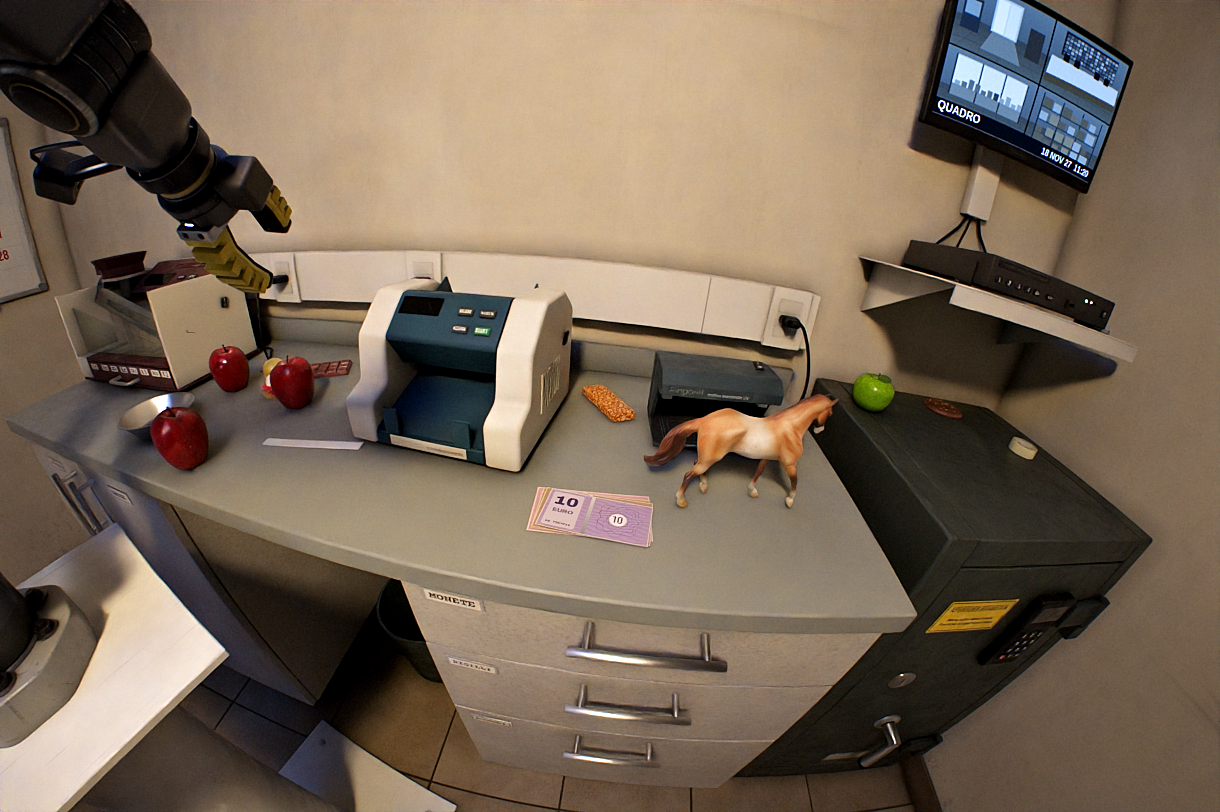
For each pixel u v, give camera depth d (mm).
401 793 697
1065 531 384
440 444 498
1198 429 324
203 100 591
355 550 361
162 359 556
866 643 398
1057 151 449
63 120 68
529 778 797
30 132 535
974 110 455
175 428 374
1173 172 329
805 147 608
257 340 857
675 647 415
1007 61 393
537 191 692
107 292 559
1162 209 363
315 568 822
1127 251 445
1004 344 721
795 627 354
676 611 350
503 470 511
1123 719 334
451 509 435
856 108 560
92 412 475
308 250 769
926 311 717
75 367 877
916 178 600
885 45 495
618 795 779
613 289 723
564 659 450
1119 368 476
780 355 802
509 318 491
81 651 192
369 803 657
